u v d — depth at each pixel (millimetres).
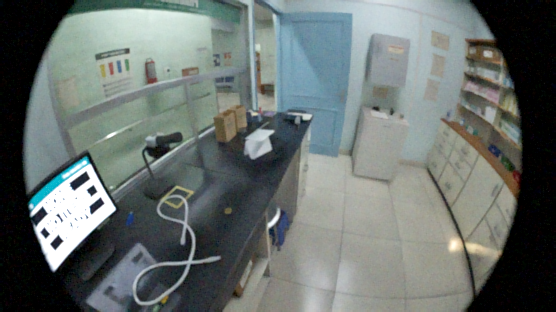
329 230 1583
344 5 1792
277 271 1250
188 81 956
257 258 978
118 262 388
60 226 262
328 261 1300
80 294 228
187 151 1034
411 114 2139
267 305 1006
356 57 2087
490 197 833
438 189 1905
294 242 1490
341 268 1230
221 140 1134
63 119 367
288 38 2155
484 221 838
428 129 2118
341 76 2157
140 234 502
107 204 443
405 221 1556
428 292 849
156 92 799
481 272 607
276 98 2722
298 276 1204
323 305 981
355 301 969
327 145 2706
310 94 2439
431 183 2034
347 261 1279
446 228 1345
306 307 980
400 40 1575
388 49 1686
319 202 1921
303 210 1828
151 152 542
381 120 1831
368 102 2313
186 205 634
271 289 1117
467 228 1067
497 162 874
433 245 1224
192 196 691
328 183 2205
